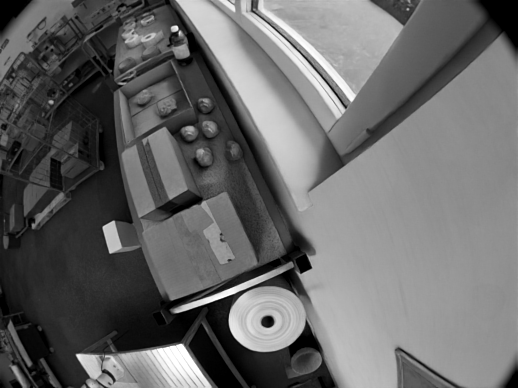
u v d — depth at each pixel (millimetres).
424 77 111
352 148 304
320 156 407
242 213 620
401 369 176
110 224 1329
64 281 1582
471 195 68
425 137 94
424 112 84
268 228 614
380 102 197
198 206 450
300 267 558
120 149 652
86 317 1531
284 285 996
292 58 335
